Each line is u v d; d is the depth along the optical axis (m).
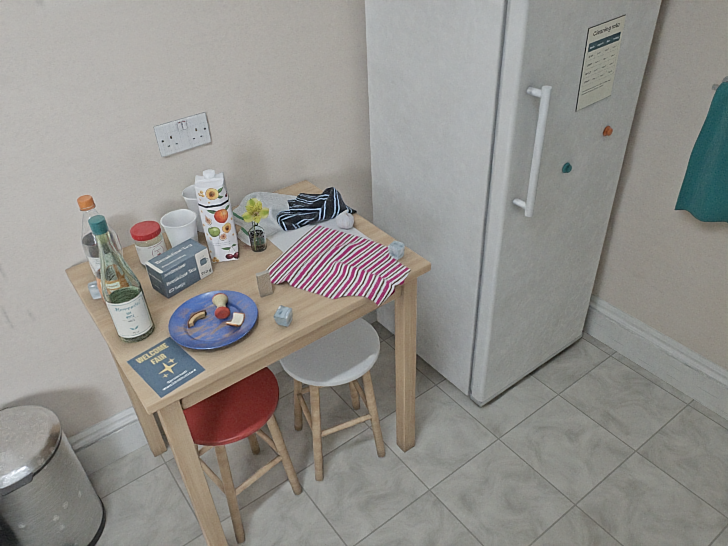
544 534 1.703
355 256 1.543
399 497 1.817
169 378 1.227
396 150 1.850
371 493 1.832
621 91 1.650
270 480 1.884
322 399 2.142
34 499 1.507
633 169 1.938
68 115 1.417
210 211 1.459
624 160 1.952
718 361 1.960
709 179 1.646
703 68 1.644
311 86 1.786
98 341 1.749
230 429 1.494
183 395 1.212
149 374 1.239
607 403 2.072
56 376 1.719
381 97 1.806
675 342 2.060
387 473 1.886
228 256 1.548
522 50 1.329
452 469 1.887
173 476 1.911
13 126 1.358
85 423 1.856
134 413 1.940
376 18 1.681
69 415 1.807
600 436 1.963
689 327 1.998
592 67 1.511
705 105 1.678
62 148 1.443
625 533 1.695
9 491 1.426
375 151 1.946
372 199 2.079
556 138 1.565
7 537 1.551
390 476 1.877
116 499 1.853
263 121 1.742
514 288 1.797
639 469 1.858
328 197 1.698
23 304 1.563
